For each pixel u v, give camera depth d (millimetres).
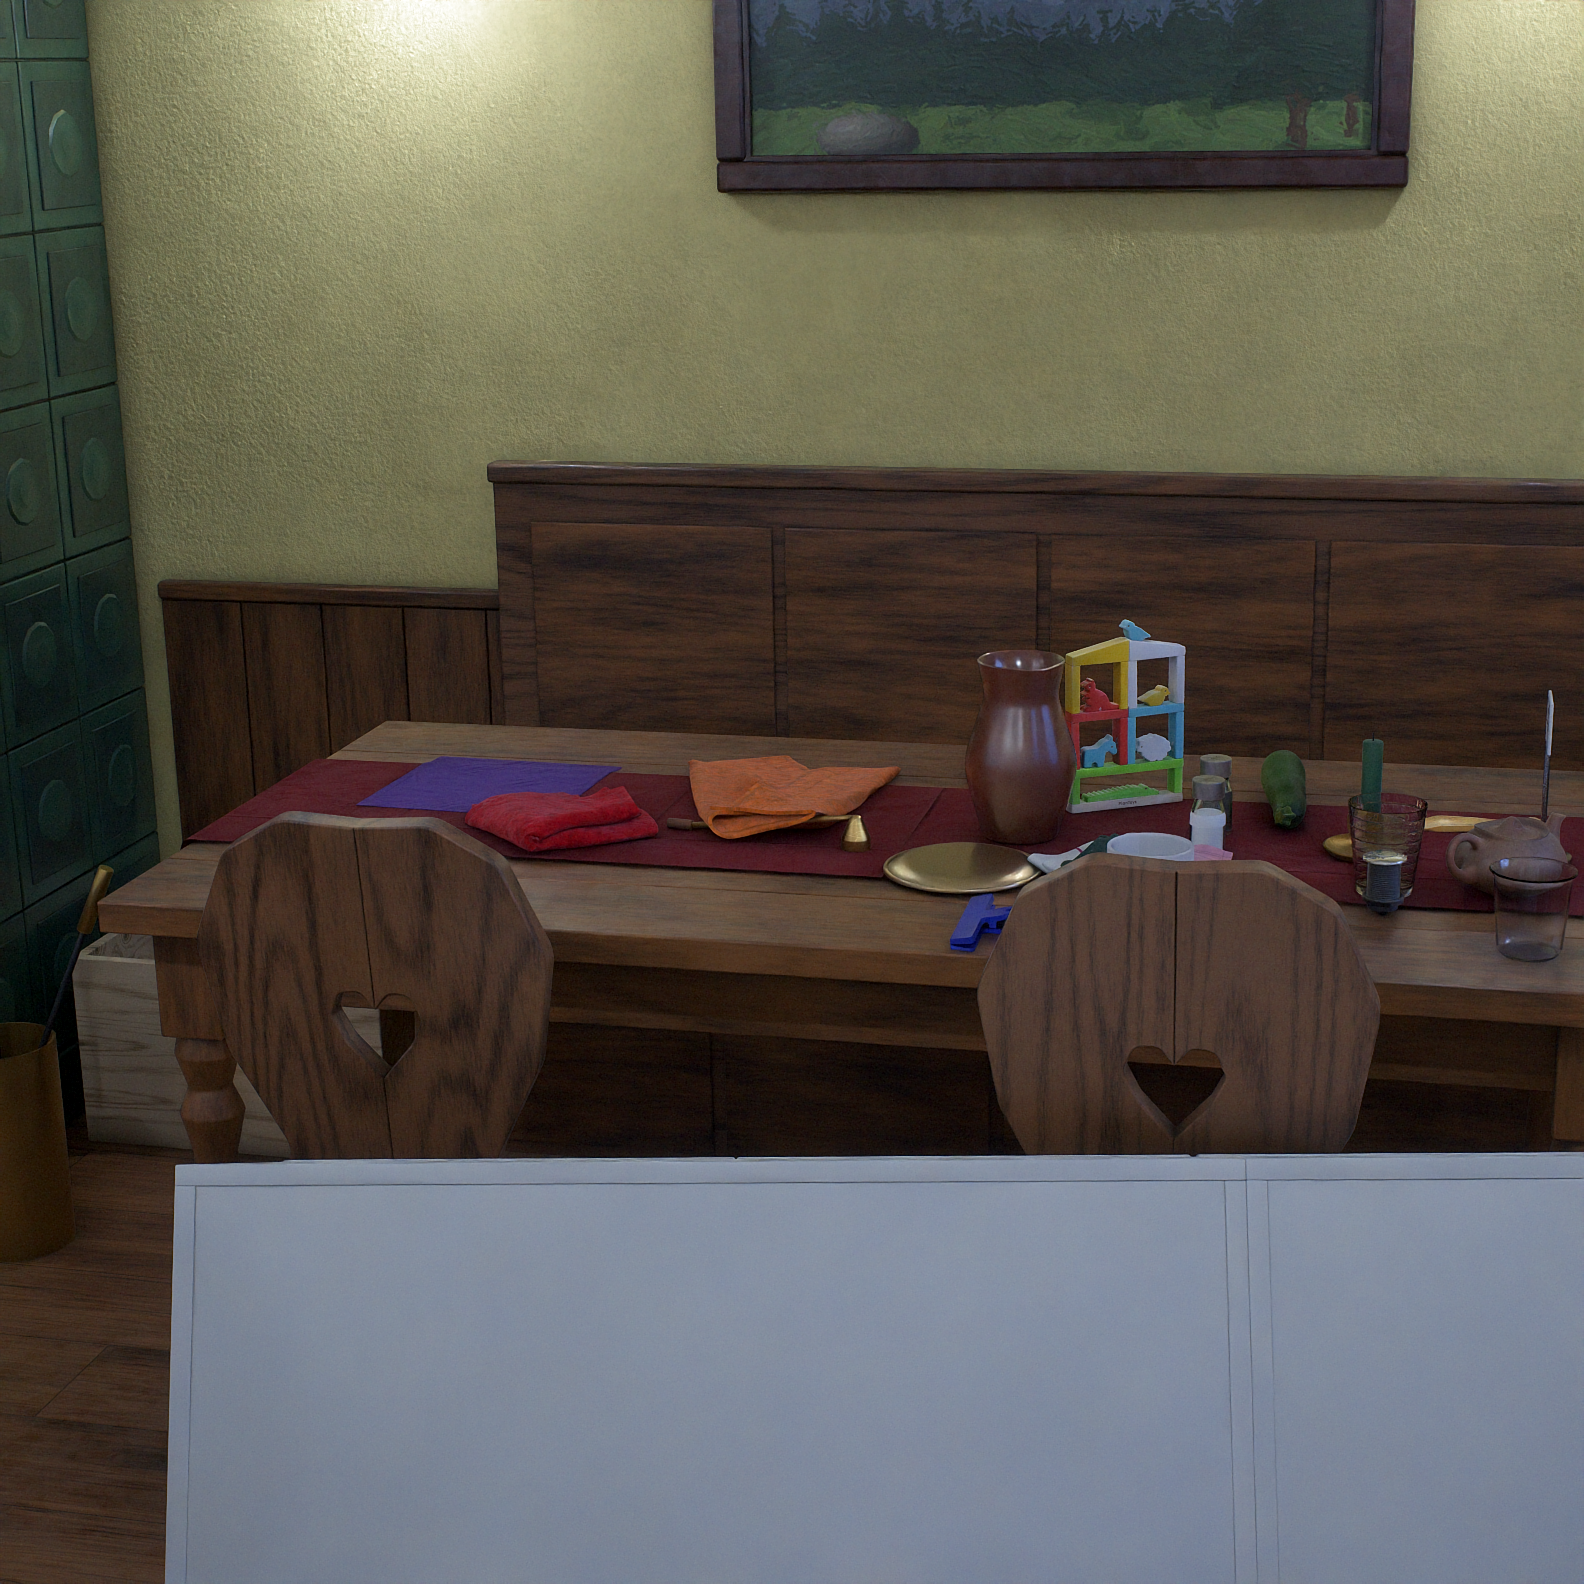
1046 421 3841
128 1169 3942
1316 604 3749
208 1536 1841
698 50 3815
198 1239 1868
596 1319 1851
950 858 2795
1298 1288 1836
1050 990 2193
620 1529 1831
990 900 2657
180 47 4000
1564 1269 1831
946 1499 1826
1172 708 3003
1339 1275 1836
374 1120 2407
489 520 4088
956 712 3913
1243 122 3651
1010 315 3812
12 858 3924
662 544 3951
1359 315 3696
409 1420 1846
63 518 4023
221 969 2379
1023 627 3854
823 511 3885
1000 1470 1827
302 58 3959
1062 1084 2225
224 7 3966
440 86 3920
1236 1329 1832
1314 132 3632
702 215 3879
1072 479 3769
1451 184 3620
